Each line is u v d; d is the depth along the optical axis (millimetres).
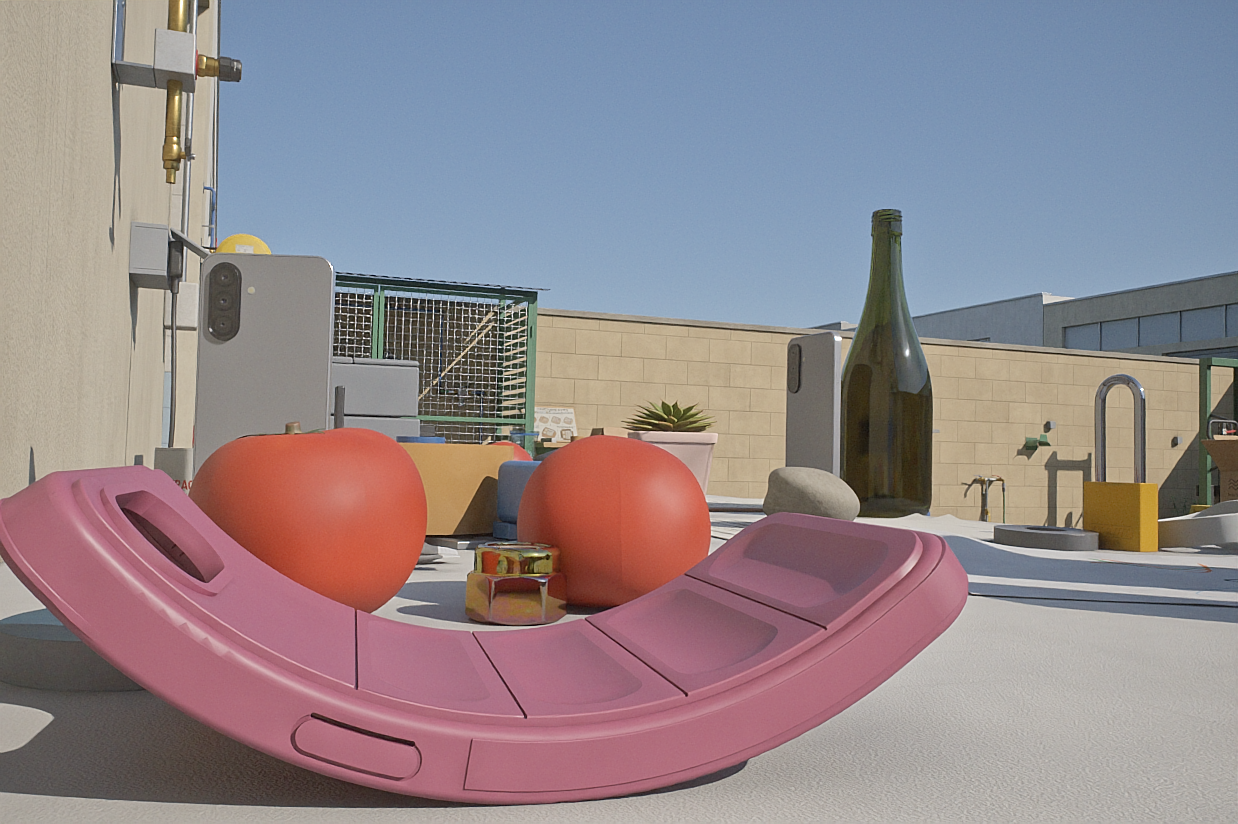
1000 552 540
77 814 136
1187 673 249
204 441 599
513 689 162
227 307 601
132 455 1535
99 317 1036
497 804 144
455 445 544
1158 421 10407
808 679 154
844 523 193
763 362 8785
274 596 178
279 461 256
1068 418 9983
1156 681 239
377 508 264
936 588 159
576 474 317
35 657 205
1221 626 326
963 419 9528
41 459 719
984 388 9627
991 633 301
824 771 163
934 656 263
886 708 206
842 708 155
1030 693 223
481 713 145
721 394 8631
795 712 153
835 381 890
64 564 130
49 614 235
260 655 138
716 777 159
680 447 843
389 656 175
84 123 869
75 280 853
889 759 171
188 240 1375
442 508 540
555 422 8009
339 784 151
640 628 202
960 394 9525
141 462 1736
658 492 312
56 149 730
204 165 6199
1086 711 208
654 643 187
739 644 171
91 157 923
